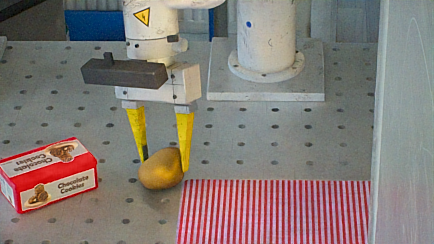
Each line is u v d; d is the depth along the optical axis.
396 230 0.434
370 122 1.952
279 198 1.779
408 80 0.396
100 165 1.863
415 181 0.361
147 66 1.685
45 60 2.140
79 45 2.183
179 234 1.712
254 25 1.996
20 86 2.066
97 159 1.877
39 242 1.705
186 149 1.783
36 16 3.012
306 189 1.797
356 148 1.890
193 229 1.721
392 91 0.472
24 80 2.082
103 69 1.707
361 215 1.741
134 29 1.729
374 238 0.601
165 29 1.728
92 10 3.805
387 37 0.512
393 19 0.477
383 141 0.523
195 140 1.917
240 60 2.056
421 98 0.348
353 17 4.215
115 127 1.952
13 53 2.163
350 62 2.115
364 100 2.008
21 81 2.080
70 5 3.842
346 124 1.948
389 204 0.474
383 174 0.517
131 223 1.739
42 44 2.189
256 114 1.978
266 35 2.001
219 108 1.995
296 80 2.034
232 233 1.711
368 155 1.873
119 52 2.159
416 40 0.369
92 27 3.811
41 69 2.113
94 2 3.838
